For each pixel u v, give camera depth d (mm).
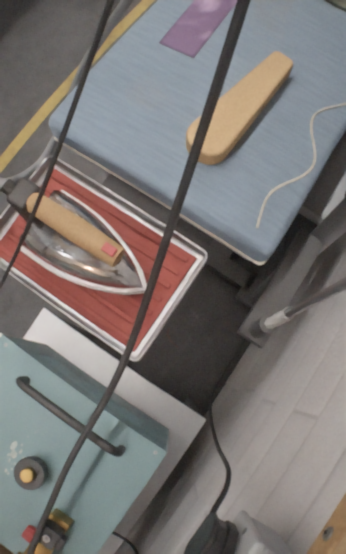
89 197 693
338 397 447
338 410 426
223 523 337
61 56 1728
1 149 1630
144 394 893
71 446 615
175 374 1448
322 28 696
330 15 704
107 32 586
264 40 687
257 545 286
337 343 567
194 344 1470
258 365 1052
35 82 1699
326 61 679
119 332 647
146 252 674
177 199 407
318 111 652
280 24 696
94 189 704
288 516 371
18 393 631
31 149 1628
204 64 674
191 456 1121
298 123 651
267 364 950
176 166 633
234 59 677
